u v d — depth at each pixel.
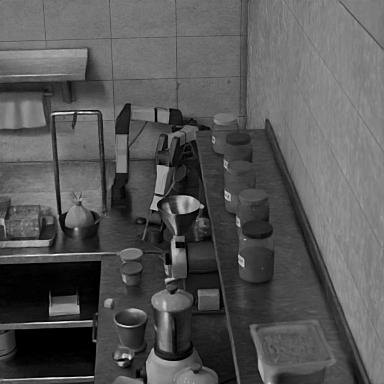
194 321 3.456
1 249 3.991
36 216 4.147
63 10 4.201
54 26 4.229
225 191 2.973
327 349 2.105
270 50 3.546
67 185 4.525
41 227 4.176
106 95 4.379
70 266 4.569
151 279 3.746
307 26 2.741
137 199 4.444
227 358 3.236
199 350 3.283
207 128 4.199
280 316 2.422
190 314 2.943
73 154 4.493
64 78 4.054
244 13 4.255
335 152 2.400
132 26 4.250
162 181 3.947
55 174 4.195
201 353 3.266
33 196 4.488
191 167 4.524
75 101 4.377
